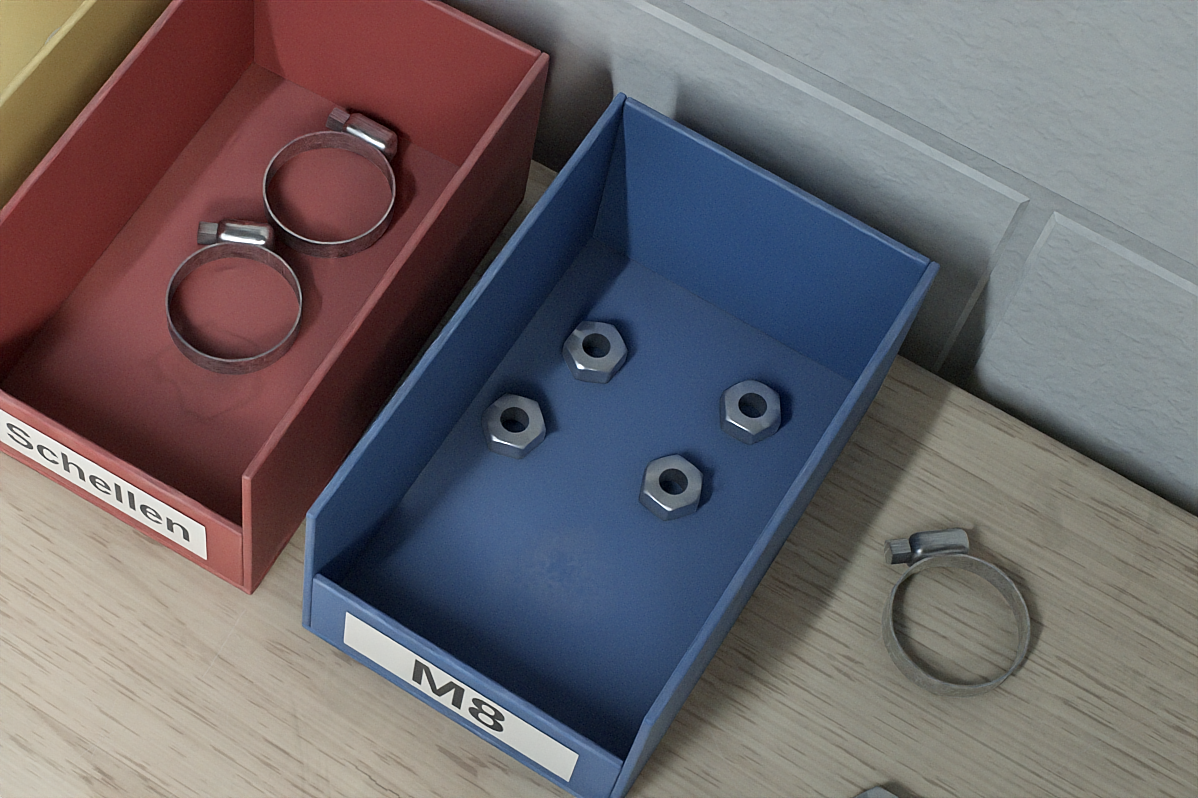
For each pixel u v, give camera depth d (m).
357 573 0.647
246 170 0.711
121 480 0.630
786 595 0.648
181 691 0.633
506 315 0.650
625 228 0.685
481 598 0.644
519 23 0.697
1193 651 0.640
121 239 0.699
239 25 0.702
